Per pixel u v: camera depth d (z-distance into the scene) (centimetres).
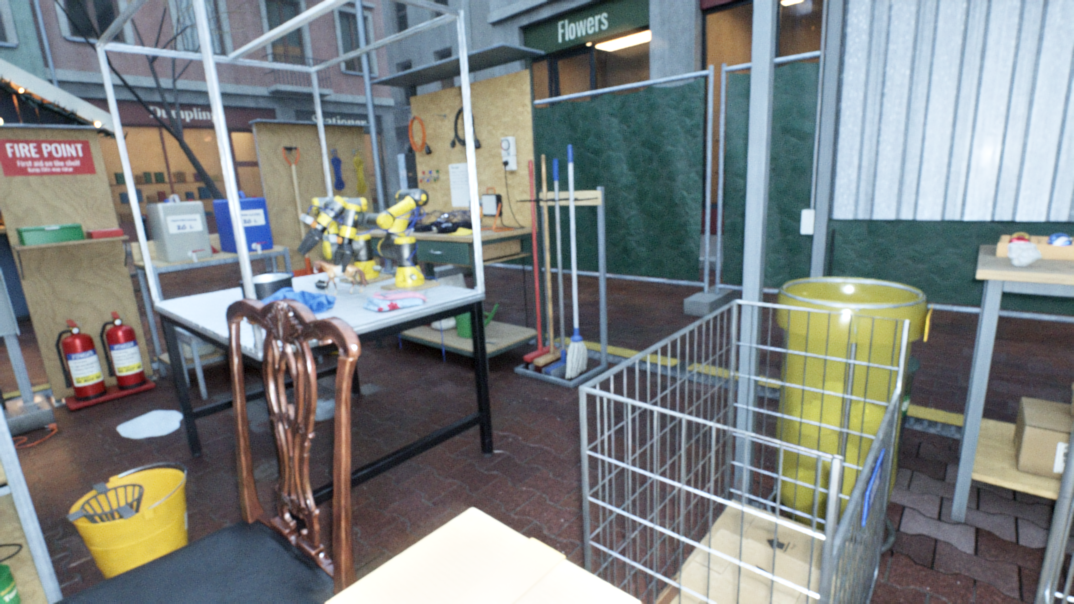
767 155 155.2
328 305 195.0
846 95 213.5
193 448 238.8
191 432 237.4
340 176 425.9
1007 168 187.0
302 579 99.5
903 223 348.4
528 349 369.4
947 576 148.4
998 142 186.1
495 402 283.5
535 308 347.6
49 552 178.5
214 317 191.6
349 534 94.0
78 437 266.4
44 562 137.3
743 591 125.2
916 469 201.2
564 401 280.1
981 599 139.8
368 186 453.7
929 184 201.7
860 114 211.7
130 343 320.2
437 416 270.2
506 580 53.0
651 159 459.9
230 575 101.0
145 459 240.4
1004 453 176.5
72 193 306.0
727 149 413.7
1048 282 141.4
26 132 288.0
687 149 435.9
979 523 169.3
